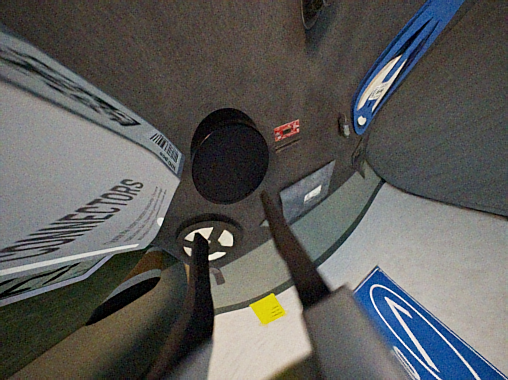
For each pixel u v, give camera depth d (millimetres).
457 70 262
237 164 123
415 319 225
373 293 242
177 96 92
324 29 116
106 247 105
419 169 322
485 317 232
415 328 220
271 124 181
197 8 76
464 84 262
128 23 72
